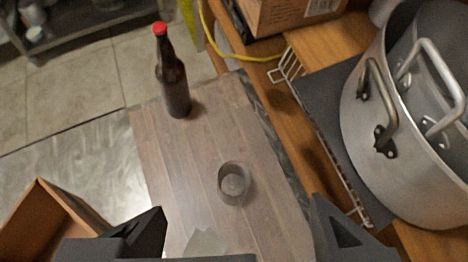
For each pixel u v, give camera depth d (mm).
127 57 1666
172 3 1902
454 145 317
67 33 1516
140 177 639
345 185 871
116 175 637
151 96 1551
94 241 99
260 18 572
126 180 634
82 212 471
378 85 339
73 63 1627
